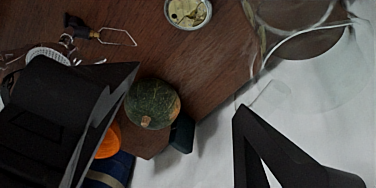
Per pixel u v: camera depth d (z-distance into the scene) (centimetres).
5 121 5.8
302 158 10.6
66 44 31.6
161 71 39.2
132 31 35.0
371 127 21.6
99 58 24.6
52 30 35.8
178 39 35.3
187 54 36.8
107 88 7.5
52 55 28.2
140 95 37.0
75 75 7.0
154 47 36.4
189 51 36.4
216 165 38.8
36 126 6.2
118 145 43.3
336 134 24.6
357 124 23.0
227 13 32.1
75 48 28.8
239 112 14.7
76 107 6.6
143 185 56.4
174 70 38.8
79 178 9.5
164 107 37.4
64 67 7.1
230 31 33.7
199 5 30.6
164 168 52.0
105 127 11.1
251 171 12.5
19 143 5.5
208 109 43.7
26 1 32.8
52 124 6.5
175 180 46.5
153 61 38.1
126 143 52.4
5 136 5.5
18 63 40.6
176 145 40.7
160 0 31.7
